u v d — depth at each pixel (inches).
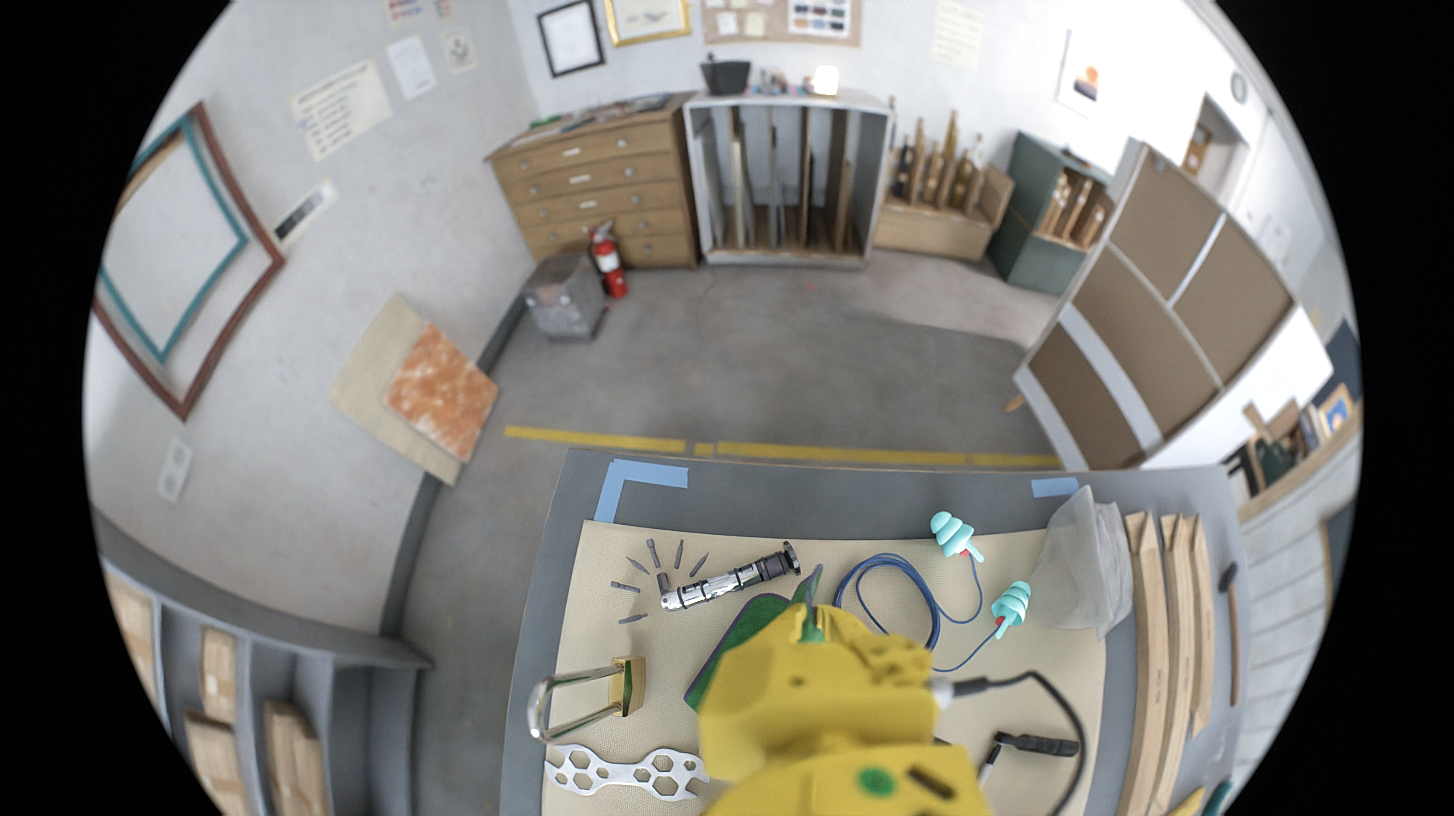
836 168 60.76
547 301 57.60
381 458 39.73
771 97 45.94
